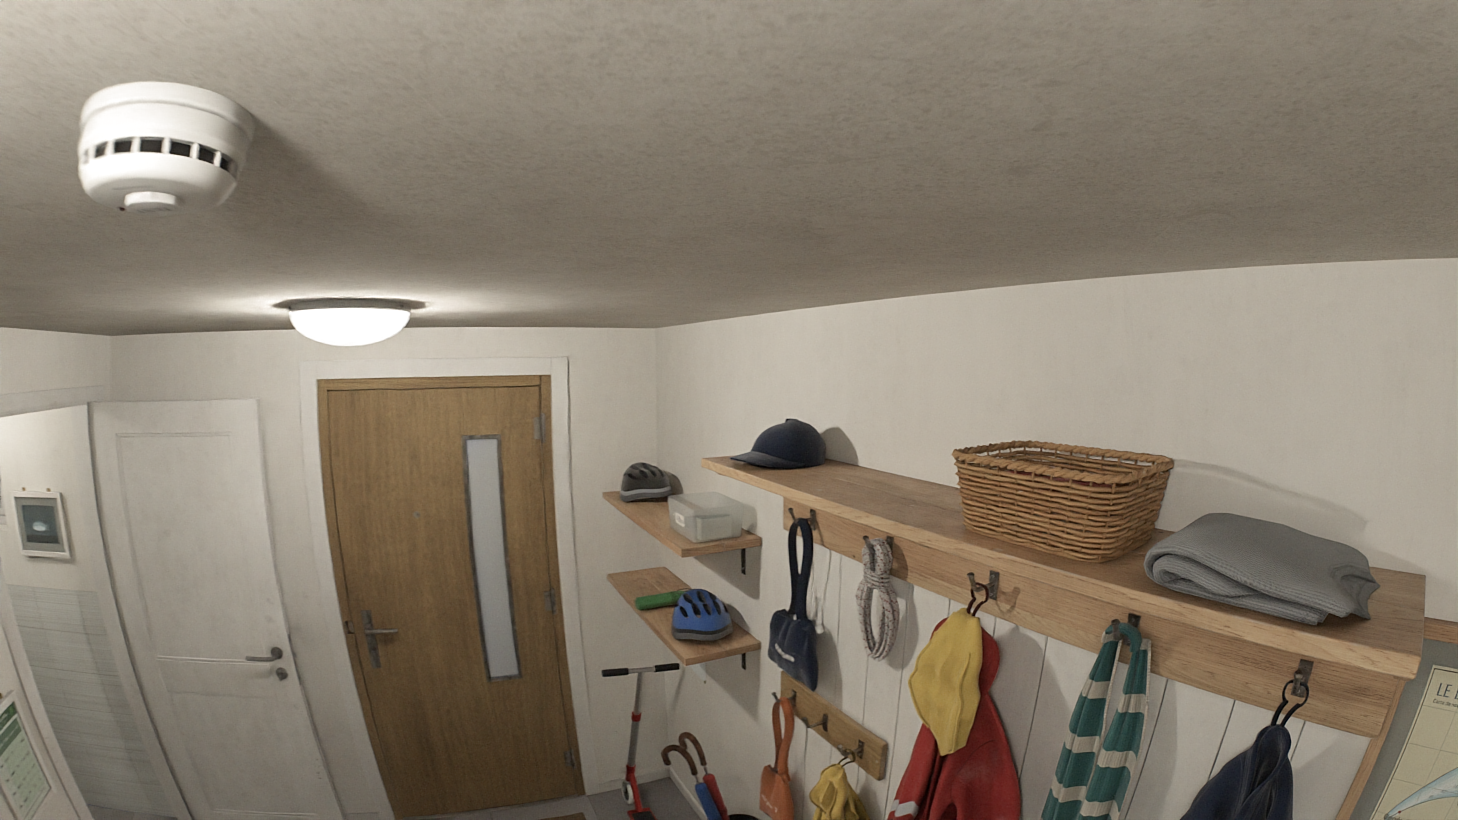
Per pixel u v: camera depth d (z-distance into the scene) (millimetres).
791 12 210
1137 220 494
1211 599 500
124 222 344
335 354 2024
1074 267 796
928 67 251
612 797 2532
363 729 2031
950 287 1104
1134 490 658
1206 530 566
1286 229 434
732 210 547
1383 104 167
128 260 478
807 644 1478
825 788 1337
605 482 2578
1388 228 347
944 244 687
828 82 275
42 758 637
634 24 217
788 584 1717
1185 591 529
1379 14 111
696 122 330
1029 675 973
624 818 2377
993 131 324
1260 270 632
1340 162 252
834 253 774
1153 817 691
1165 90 232
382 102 258
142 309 916
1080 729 815
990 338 1096
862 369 1439
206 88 192
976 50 229
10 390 848
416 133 308
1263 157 283
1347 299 517
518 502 2402
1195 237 529
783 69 262
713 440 2168
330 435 2024
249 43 170
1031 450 1015
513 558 2393
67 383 1190
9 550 1170
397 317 1234
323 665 1976
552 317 1881
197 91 188
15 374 876
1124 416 848
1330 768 449
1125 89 241
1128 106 260
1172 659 711
